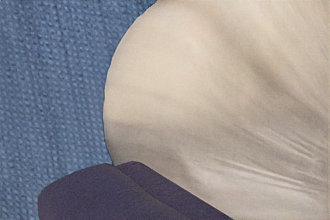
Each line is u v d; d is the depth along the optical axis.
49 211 0.088
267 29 0.098
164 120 0.103
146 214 0.073
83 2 0.127
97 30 0.128
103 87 0.130
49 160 0.128
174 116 0.103
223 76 0.102
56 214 0.086
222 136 0.102
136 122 0.105
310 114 0.099
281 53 0.098
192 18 0.104
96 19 0.128
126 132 0.106
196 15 0.104
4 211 0.126
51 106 0.127
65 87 0.128
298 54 0.098
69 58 0.127
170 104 0.103
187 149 0.102
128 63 0.106
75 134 0.129
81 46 0.128
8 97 0.125
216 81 0.102
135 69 0.106
